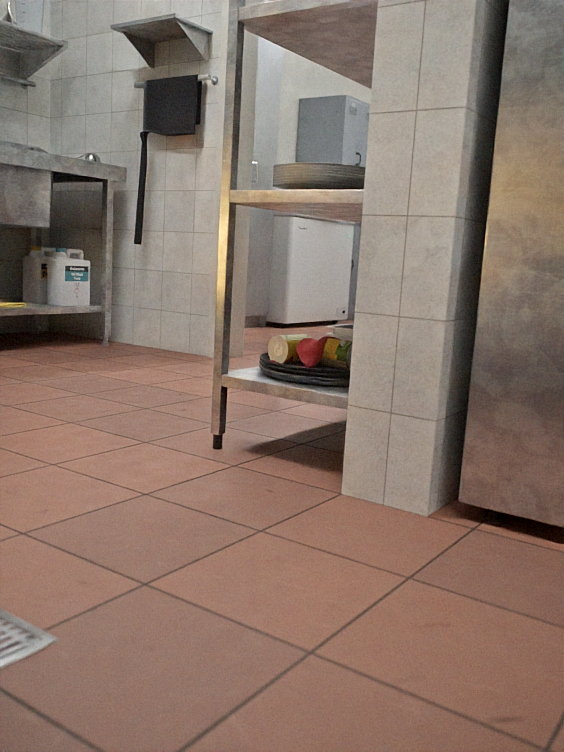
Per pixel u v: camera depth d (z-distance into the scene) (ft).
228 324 6.129
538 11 4.274
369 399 5.062
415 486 4.929
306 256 17.433
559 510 4.499
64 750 2.433
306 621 3.392
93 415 7.275
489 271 4.595
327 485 5.456
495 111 4.888
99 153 12.837
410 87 4.662
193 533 4.374
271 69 16.011
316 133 19.585
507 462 4.655
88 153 11.939
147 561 3.944
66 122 13.239
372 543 4.380
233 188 5.933
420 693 2.874
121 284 12.857
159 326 12.437
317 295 18.084
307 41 6.122
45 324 14.054
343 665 3.041
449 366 4.856
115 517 4.560
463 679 2.989
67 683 2.805
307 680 2.918
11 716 2.591
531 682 2.996
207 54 11.235
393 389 4.949
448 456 5.079
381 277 4.915
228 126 5.840
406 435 4.929
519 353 4.541
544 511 4.552
